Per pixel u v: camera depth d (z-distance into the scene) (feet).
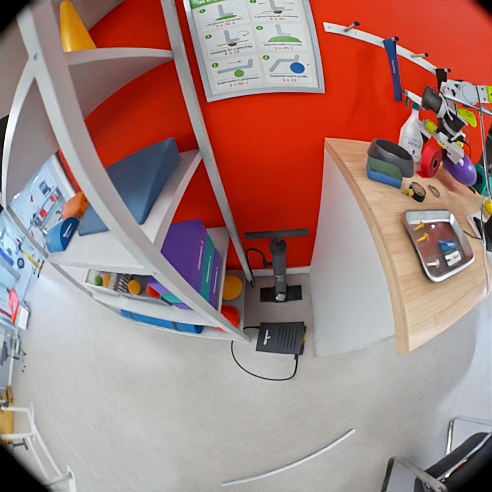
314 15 0.444
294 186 2.312
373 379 2.088
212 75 1.168
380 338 0.749
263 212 2.697
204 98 1.401
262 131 1.741
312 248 3.345
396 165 1.125
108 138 1.546
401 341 0.524
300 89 1.271
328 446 1.147
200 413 2.142
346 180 1.343
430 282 0.589
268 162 2.056
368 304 1.012
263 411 2.163
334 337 1.741
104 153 1.716
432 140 1.229
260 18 0.564
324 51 0.844
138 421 1.639
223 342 3.271
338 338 1.589
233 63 1.064
